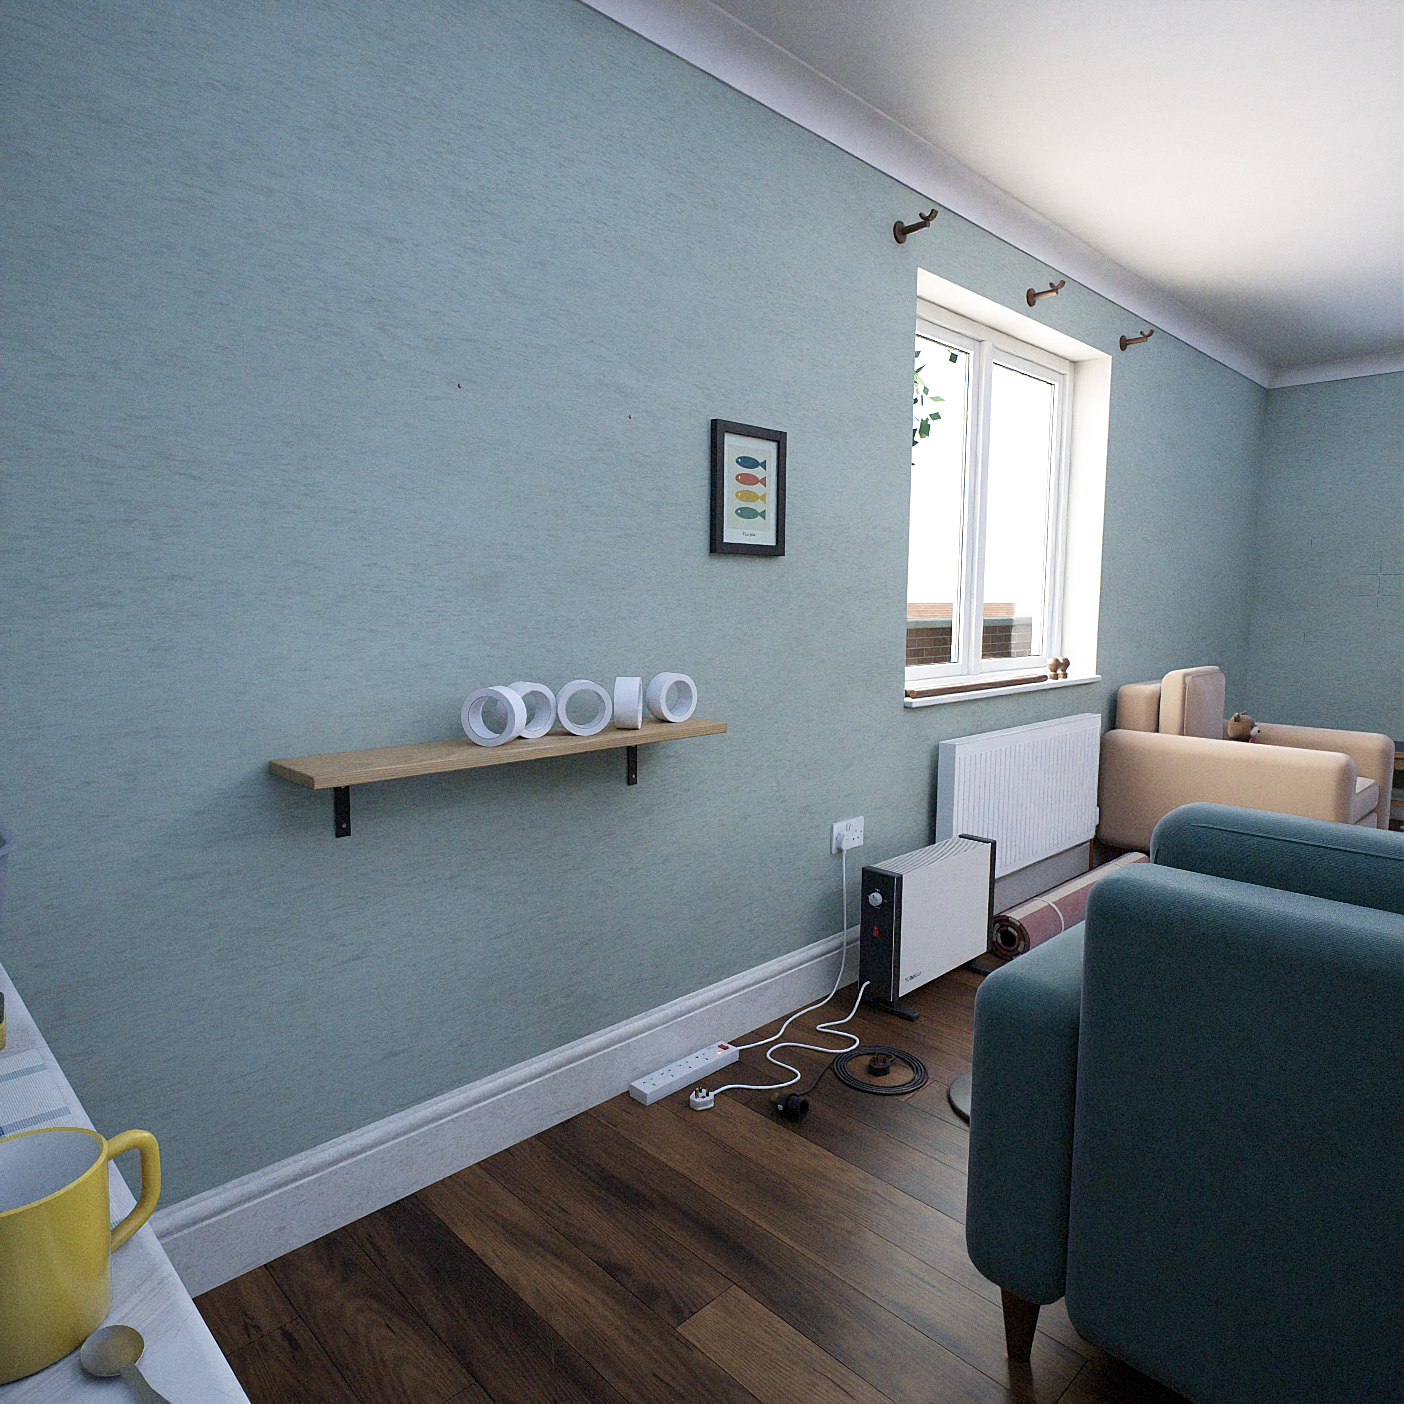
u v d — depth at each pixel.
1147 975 1.157
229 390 1.444
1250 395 4.958
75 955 1.359
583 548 1.946
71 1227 0.478
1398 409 4.737
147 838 1.413
